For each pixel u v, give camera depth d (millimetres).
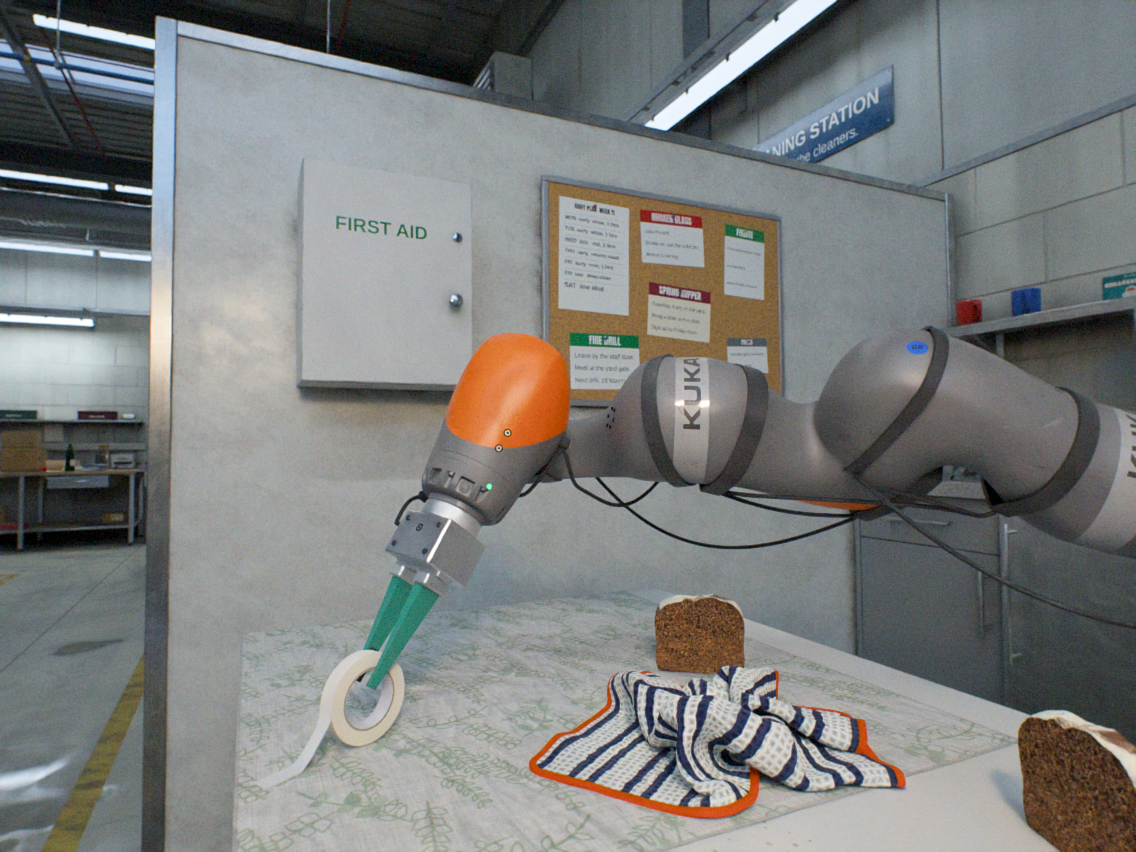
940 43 2557
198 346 1438
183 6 6814
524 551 1729
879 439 641
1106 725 1497
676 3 4154
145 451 8063
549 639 959
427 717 684
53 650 3467
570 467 755
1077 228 2127
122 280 12255
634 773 557
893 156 2739
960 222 2477
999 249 2347
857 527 2163
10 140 10071
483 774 564
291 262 1522
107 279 12159
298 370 1445
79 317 7454
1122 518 600
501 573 1701
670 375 689
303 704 722
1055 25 2191
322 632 1005
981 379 608
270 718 685
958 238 2486
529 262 1767
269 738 637
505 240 1741
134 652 3422
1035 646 1634
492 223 1728
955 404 605
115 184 10350
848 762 551
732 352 2008
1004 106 2337
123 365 8004
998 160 2354
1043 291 2216
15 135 9913
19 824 1852
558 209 1787
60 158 10105
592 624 1038
